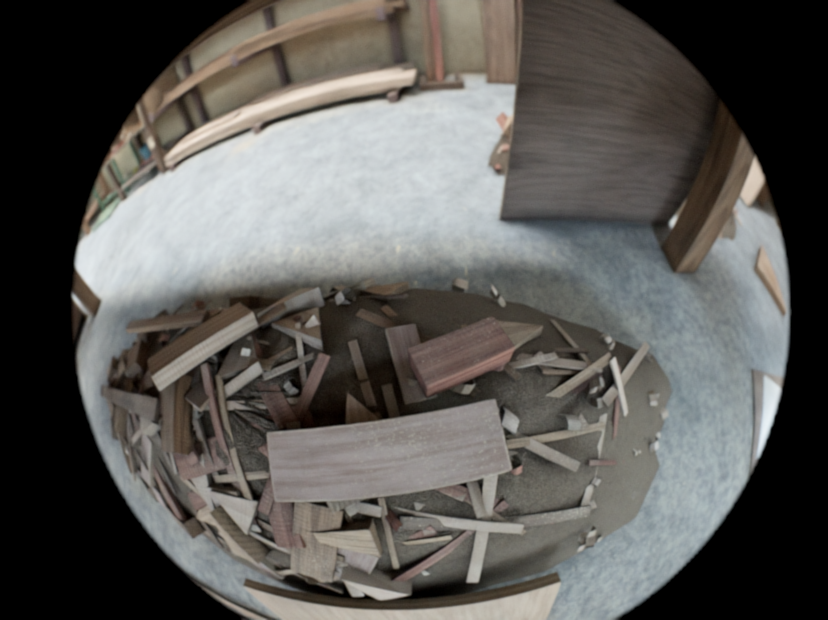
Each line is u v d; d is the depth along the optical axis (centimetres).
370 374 33.7
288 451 24.5
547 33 30.1
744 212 77.3
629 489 31.6
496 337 30.8
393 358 34.2
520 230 71.7
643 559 29.2
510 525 25.0
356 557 23.8
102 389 35.4
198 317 38.6
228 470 25.9
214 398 27.8
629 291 59.6
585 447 30.7
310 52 139.5
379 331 37.1
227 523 23.4
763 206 83.2
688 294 57.6
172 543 31.8
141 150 142.2
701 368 47.2
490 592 23.8
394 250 70.9
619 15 21.7
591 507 28.0
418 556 25.1
